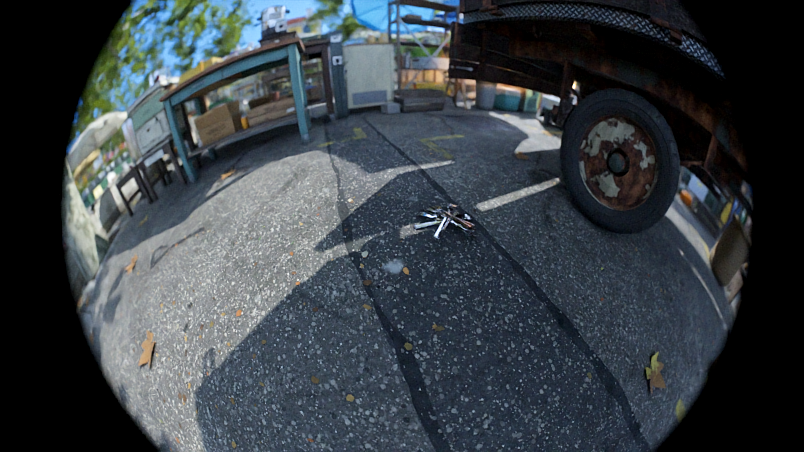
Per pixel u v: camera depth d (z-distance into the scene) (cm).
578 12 25.0
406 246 56.3
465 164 97.7
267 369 26.8
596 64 45.3
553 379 24.2
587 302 36.5
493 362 30.4
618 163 43.7
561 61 61.4
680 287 23.2
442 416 22.7
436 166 95.4
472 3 58.3
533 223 62.6
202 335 27.2
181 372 15.6
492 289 44.3
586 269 44.9
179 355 19.0
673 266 32.5
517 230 60.2
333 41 136.3
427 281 47.2
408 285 46.4
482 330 36.4
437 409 24.0
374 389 27.3
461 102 280.7
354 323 38.4
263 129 201.9
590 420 12.3
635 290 33.7
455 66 93.4
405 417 22.9
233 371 23.5
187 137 100.7
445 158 103.0
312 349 32.6
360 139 130.1
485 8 52.6
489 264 50.4
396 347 34.4
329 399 24.6
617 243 50.9
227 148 159.3
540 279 45.0
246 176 96.3
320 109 262.2
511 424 19.0
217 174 104.8
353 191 78.8
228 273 44.8
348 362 31.4
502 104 243.4
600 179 54.8
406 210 69.0
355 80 184.5
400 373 30.1
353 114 204.4
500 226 61.9
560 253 51.1
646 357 15.6
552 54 63.7
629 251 46.6
